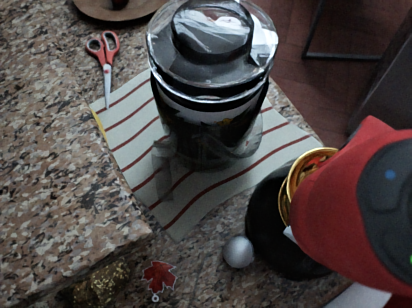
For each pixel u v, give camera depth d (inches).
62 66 16.80
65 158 14.70
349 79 74.63
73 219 13.59
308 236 9.84
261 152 27.23
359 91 73.34
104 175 14.41
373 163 6.16
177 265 23.57
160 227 24.66
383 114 58.85
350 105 71.74
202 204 25.39
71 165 14.57
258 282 23.16
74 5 33.95
